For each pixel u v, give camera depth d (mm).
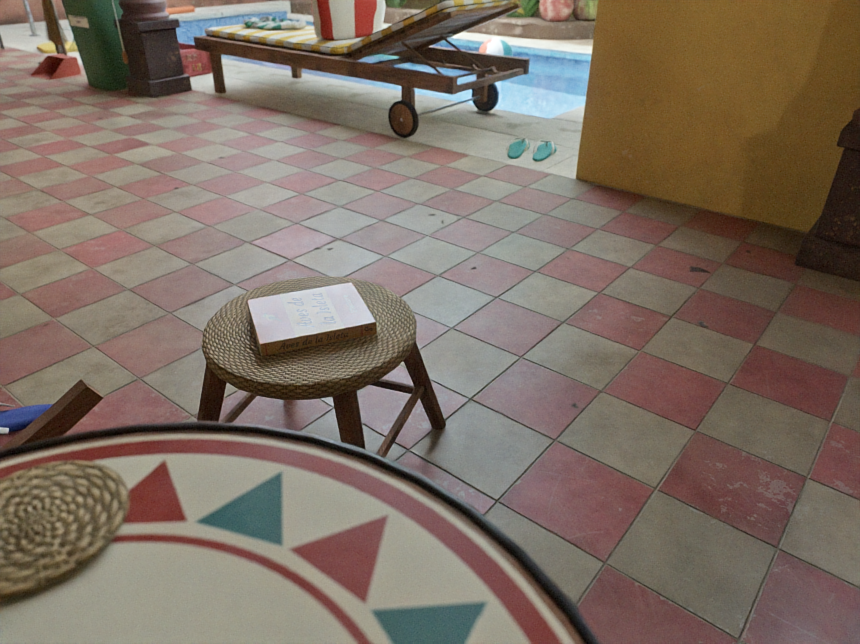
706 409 1320
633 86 2257
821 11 1838
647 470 1170
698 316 1639
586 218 2196
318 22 3279
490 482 1143
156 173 2583
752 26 1959
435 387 1380
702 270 1860
